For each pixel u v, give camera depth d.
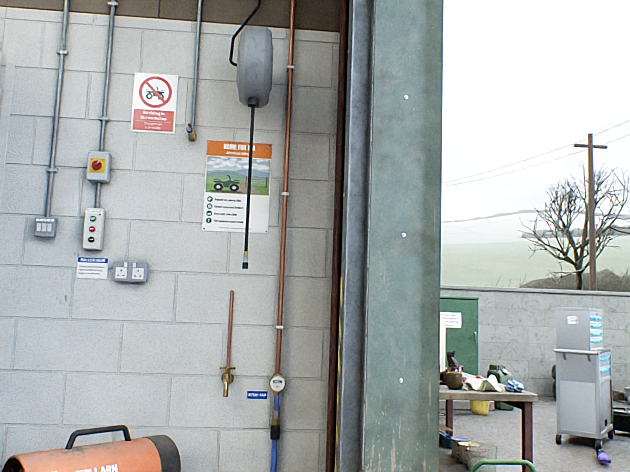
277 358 2.729
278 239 2.838
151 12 2.912
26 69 2.829
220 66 2.910
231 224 2.824
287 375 2.769
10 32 2.840
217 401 2.728
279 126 2.902
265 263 2.819
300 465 2.728
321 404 2.767
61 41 2.838
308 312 2.811
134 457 2.291
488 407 6.364
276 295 2.810
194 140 2.853
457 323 6.761
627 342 8.292
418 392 2.116
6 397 2.651
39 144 2.791
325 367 2.788
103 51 2.868
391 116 2.225
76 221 2.765
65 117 2.816
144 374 2.717
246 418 2.731
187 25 2.919
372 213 2.176
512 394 2.957
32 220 2.748
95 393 2.686
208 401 2.725
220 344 2.759
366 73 2.305
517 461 2.708
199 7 2.915
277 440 2.694
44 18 2.861
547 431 5.526
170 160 2.837
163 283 2.767
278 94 2.920
